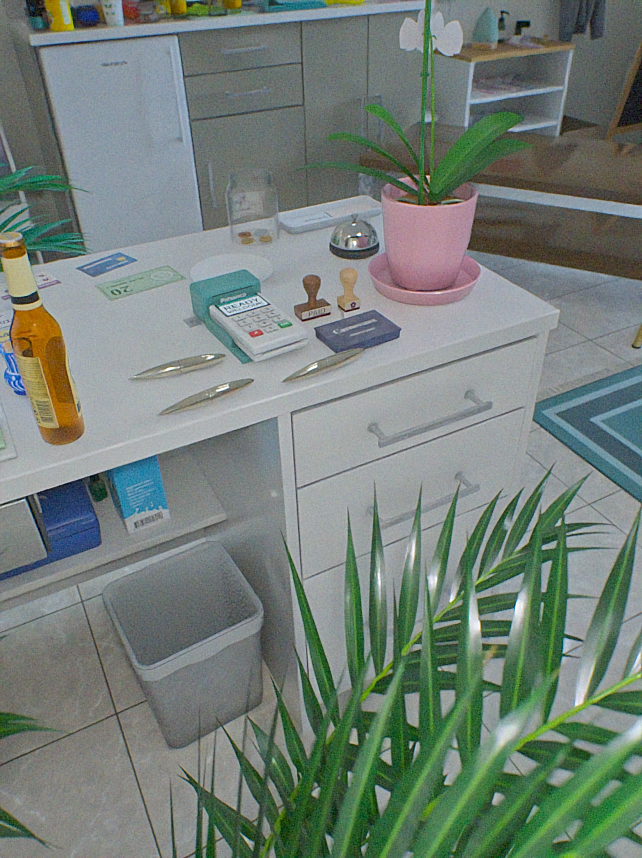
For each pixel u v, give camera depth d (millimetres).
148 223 2816
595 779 231
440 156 2671
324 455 930
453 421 955
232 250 1187
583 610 1506
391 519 1012
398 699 462
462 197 1018
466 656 431
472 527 1192
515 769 1235
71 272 1129
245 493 1129
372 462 985
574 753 375
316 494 963
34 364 696
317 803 320
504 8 3593
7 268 650
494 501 563
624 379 2209
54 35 2317
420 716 438
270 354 879
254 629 1180
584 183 2385
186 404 803
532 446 1959
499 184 2486
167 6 2657
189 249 1194
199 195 2866
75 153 2554
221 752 1272
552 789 363
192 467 1421
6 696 1372
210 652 1146
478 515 1181
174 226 2873
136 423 796
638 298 2659
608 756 232
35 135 2906
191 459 1442
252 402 824
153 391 847
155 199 2778
